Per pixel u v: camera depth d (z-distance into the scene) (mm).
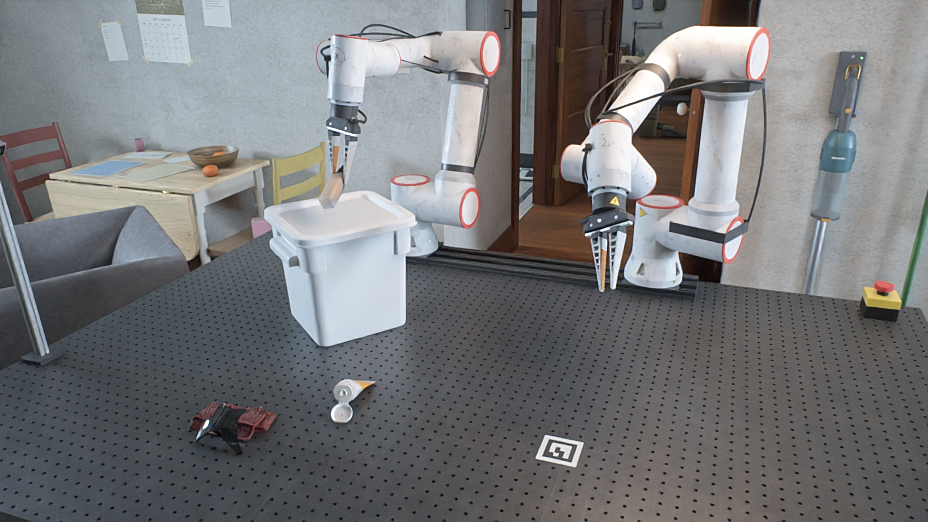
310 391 1381
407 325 1643
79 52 3486
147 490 1118
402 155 3026
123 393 1389
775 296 1757
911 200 2370
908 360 1455
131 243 2383
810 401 1319
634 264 1781
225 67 3198
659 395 1346
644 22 8934
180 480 1139
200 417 1269
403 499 1086
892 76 2260
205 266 2018
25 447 1232
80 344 1585
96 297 2058
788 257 2585
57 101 3665
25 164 3393
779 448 1189
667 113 8376
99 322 1689
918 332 1568
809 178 2460
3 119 3864
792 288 2622
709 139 1556
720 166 1563
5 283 2412
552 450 1192
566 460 1167
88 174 3062
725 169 1564
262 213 3351
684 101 8719
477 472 1142
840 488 1095
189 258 2932
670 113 8372
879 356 1472
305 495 1099
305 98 3101
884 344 1519
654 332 1588
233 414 1218
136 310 1748
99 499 1101
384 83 2932
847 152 2220
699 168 1605
